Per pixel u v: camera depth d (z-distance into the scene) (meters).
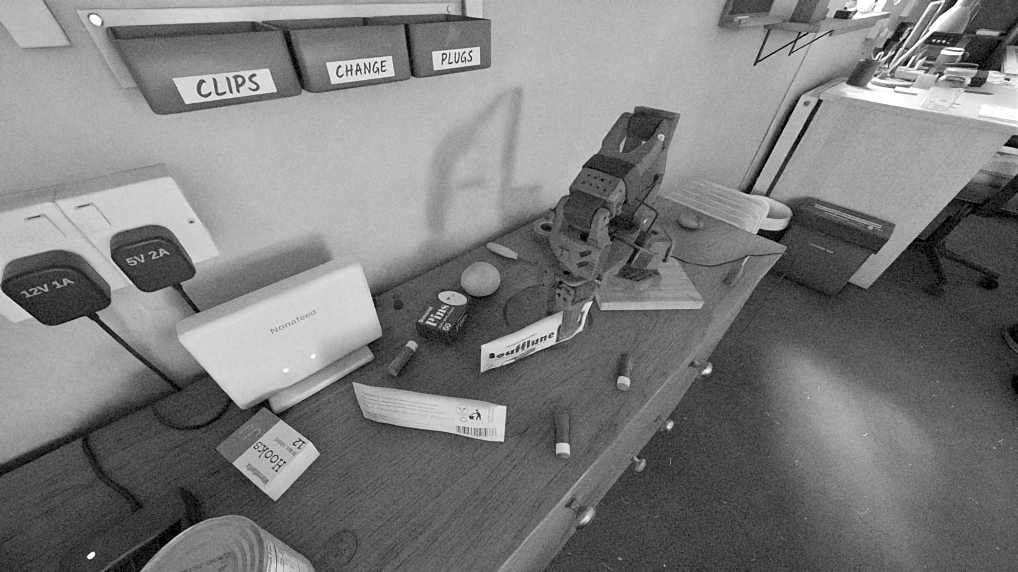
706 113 1.079
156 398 0.422
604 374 0.445
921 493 0.992
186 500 0.316
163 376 0.382
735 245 0.672
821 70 1.748
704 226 0.722
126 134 0.298
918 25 1.542
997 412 1.188
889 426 1.141
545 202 0.751
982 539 0.912
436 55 0.350
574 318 0.420
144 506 0.307
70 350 0.346
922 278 1.730
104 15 0.259
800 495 0.981
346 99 0.397
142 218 0.304
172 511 0.304
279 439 0.347
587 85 0.654
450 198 0.571
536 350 0.457
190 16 0.286
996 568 0.867
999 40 3.037
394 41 0.319
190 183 0.343
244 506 0.327
